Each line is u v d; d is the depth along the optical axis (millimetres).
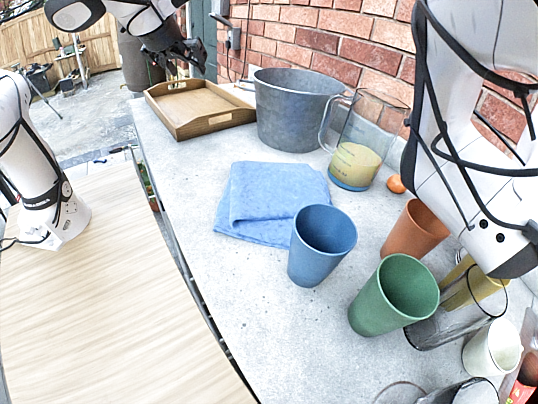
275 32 840
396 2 424
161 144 600
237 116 684
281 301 315
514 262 113
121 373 280
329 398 219
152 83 2380
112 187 595
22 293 329
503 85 63
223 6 1021
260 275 344
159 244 476
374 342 273
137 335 333
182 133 604
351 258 378
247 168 481
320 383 234
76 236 461
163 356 315
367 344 271
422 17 86
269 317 296
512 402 176
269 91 505
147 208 550
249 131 688
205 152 583
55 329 302
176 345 331
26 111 271
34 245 412
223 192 456
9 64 3034
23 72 1841
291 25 762
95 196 562
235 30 1024
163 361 309
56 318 317
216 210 427
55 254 416
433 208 195
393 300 282
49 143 2207
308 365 251
